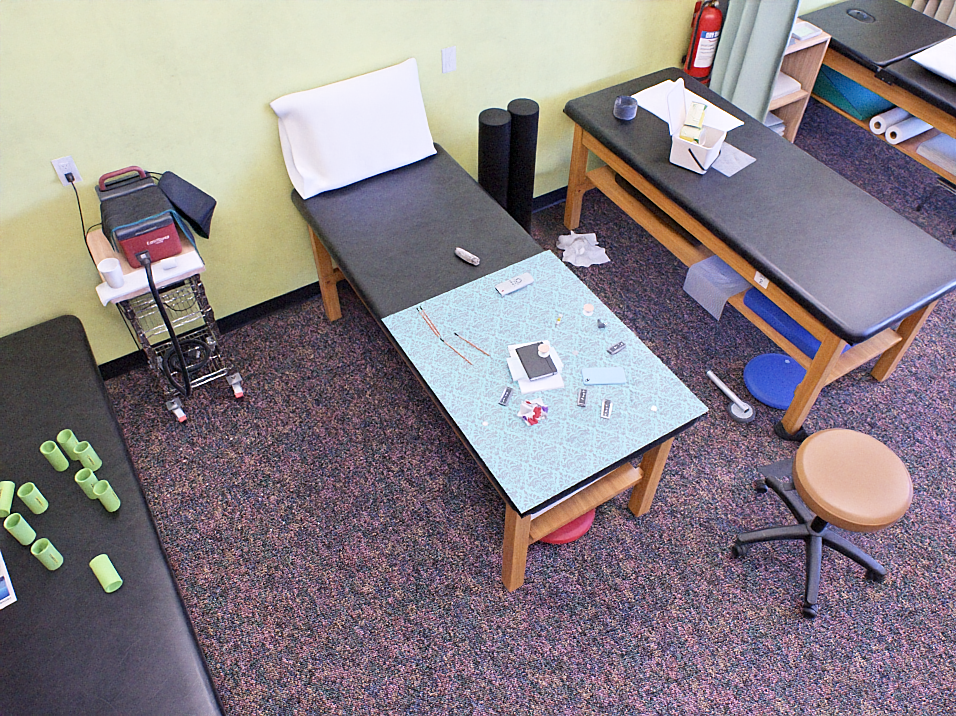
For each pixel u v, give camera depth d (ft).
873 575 9.679
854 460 8.793
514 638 9.280
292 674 8.978
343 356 12.229
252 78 9.935
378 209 10.725
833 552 10.045
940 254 10.197
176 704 7.224
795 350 10.931
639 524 10.304
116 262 9.257
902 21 14.653
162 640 7.624
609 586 9.724
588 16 12.211
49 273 10.221
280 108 10.285
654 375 8.776
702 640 9.274
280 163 11.006
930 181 15.415
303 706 8.744
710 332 12.626
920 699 8.822
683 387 8.663
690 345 12.434
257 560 9.923
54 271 10.241
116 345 11.579
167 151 9.977
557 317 9.370
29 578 8.038
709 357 12.267
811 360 10.809
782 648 9.213
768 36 12.519
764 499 10.566
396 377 11.953
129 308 9.600
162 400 11.624
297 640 9.243
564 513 9.190
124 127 9.469
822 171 11.405
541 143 13.557
